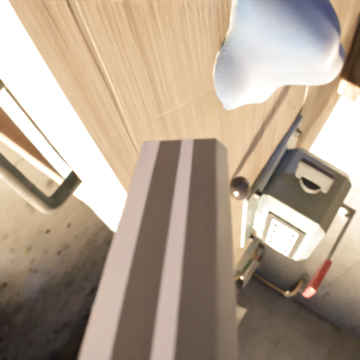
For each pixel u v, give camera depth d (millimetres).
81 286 2319
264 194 396
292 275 2642
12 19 72
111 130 124
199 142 70
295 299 3216
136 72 119
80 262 2148
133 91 123
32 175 1437
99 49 99
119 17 98
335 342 3050
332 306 2669
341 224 1537
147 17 108
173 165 64
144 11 105
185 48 135
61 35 85
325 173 347
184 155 67
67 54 90
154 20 111
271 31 138
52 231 1750
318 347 3054
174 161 65
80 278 2251
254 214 447
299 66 152
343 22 359
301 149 410
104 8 92
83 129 112
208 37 145
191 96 160
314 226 375
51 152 295
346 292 2211
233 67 153
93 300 2596
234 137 242
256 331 3170
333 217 382
